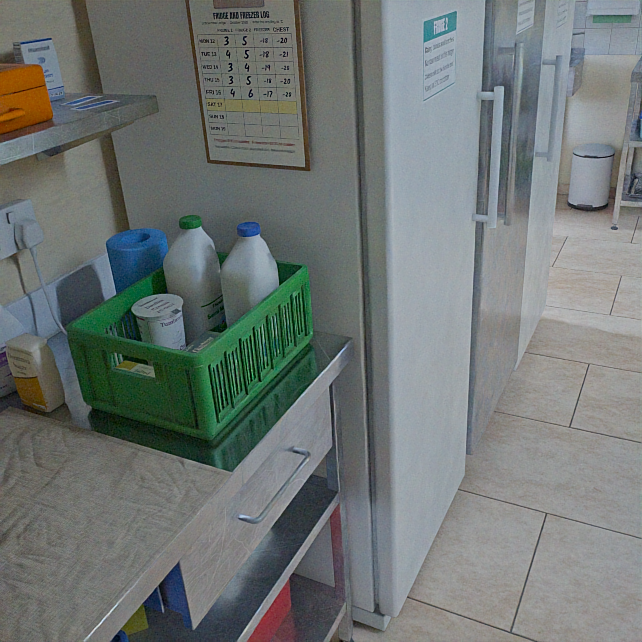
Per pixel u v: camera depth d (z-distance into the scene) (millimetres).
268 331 1214
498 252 2094
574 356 2968
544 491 2260
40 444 1132
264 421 1153
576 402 2679
